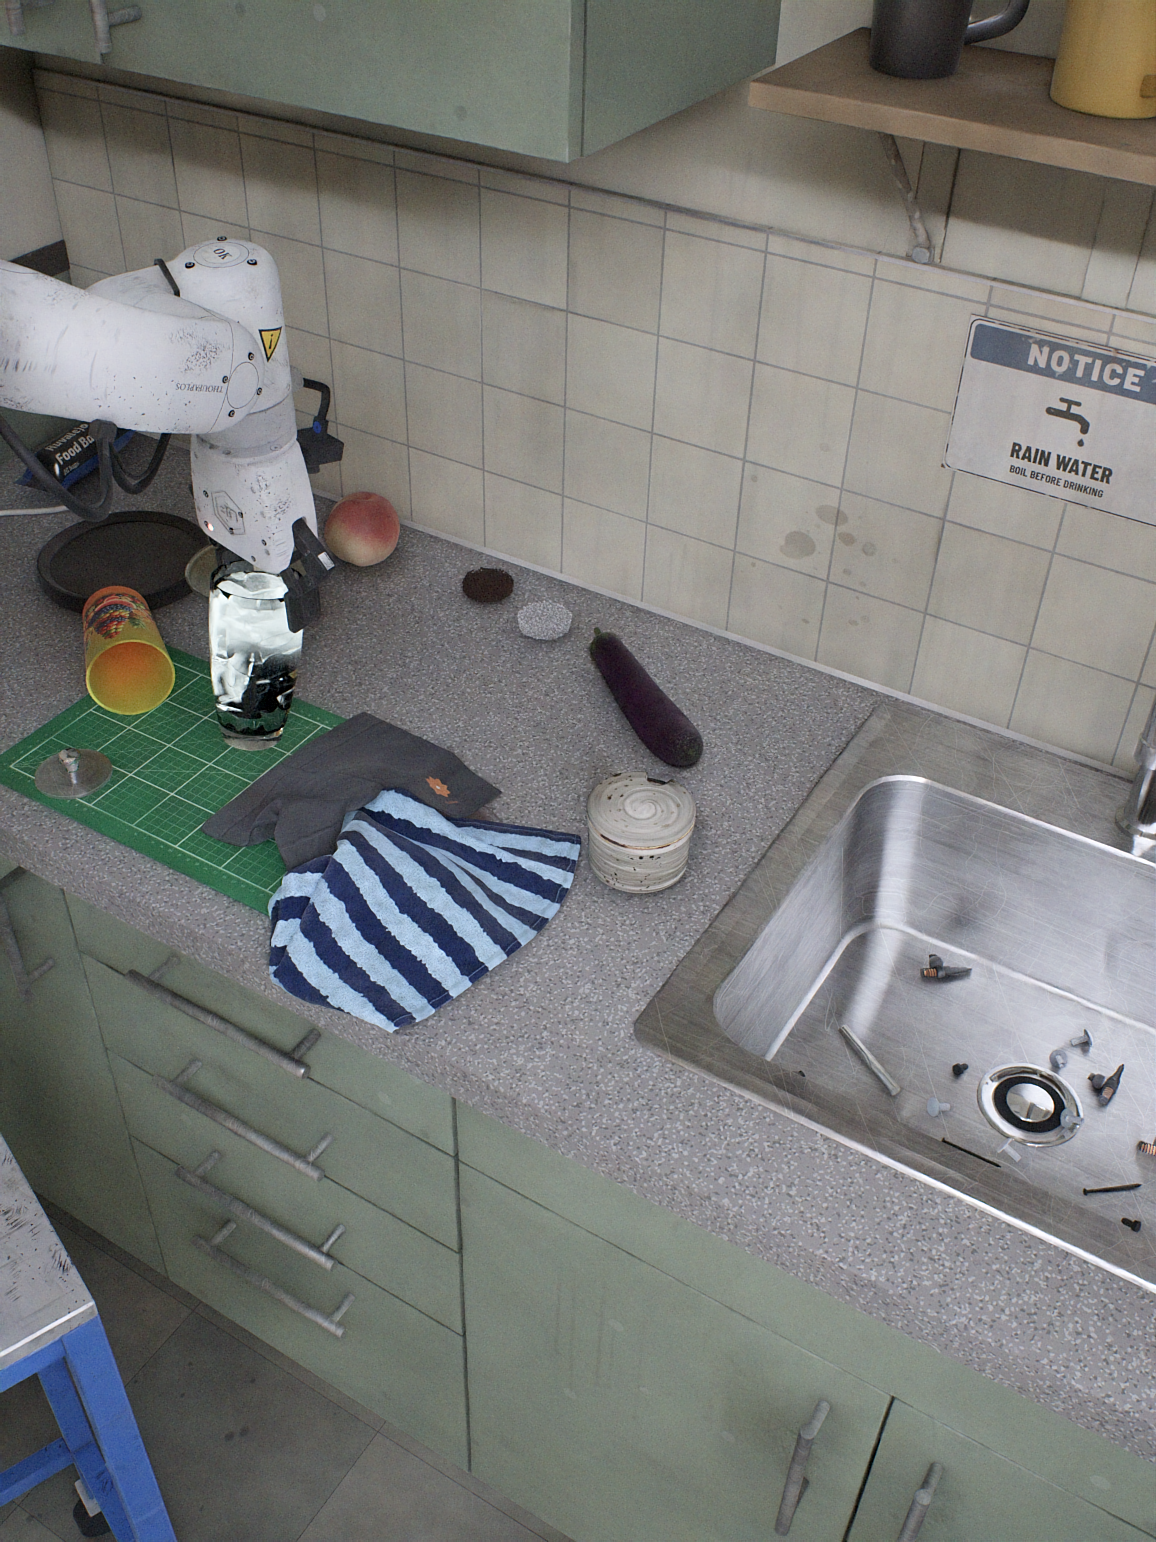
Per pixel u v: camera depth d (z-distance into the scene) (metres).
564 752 1.381
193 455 1.143
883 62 1.027
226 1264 1.543
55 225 1.735
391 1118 1.273
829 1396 1.141
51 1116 1.705
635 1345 1.260
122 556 1.601
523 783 1.345
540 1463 1.498
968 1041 1.342
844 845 1.343
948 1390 1.053
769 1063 1.098
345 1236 1.452
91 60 1.159
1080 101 0.965
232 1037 1.254
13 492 1.738
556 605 1.573
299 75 1.061
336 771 1.307
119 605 1.425
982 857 1.364
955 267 1.210
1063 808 1.330
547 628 1.505
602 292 1.393
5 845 1.298
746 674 1.483
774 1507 1.285
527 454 1.548
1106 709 1.345
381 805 1.281
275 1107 1.381
